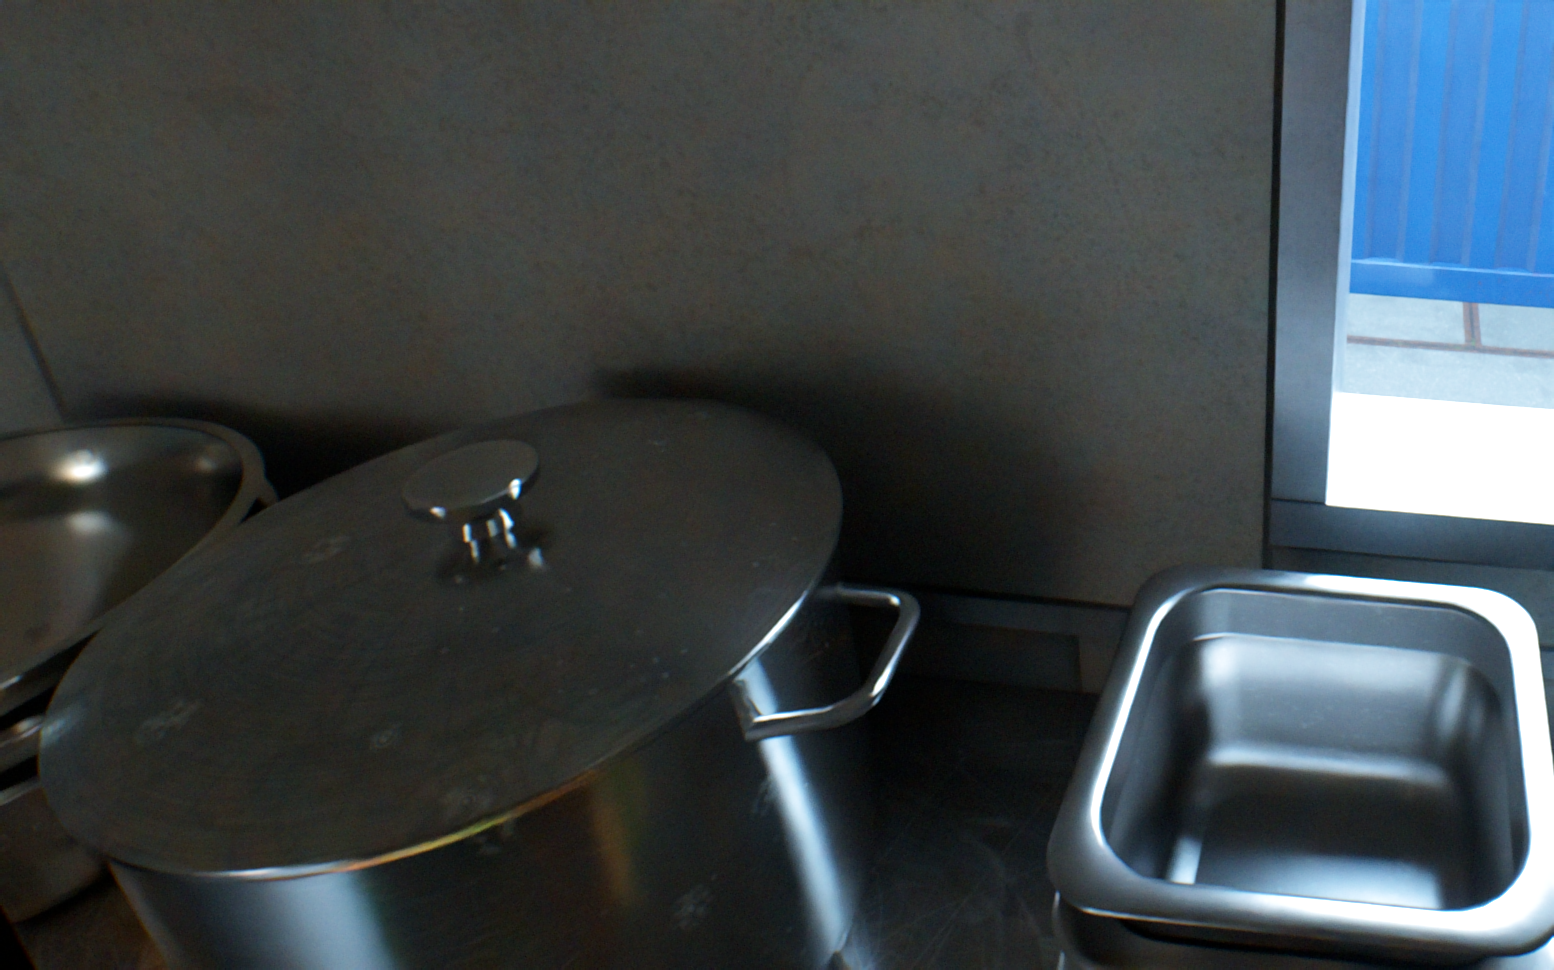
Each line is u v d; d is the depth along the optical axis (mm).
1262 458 538
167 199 527
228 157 515
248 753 317
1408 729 486
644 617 372
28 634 527
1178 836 458
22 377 576
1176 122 475
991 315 518
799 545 422
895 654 418
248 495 497
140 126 512
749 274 519
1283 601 472
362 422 571
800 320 527
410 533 390
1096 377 527
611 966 362
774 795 405
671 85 485
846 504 568
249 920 308
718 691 366
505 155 505
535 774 325
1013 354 526
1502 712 447
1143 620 449
